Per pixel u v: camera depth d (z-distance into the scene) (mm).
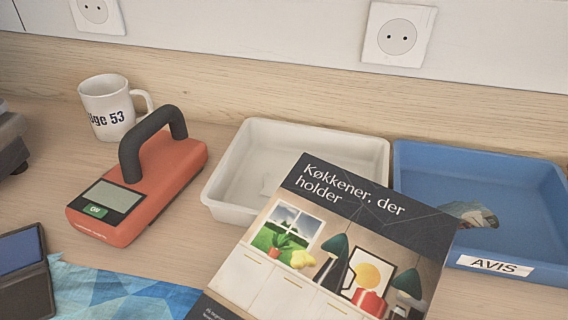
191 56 636
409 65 523
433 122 615
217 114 701
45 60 710
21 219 530
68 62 701
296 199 485
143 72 678
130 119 661
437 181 598
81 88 632
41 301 432
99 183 515
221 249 497
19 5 610
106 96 606
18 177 595
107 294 444
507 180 596
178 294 445
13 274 446
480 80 524
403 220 460
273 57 570
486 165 591
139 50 651
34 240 483
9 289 443
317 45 543
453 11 477
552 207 541
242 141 616
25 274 452
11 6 614
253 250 443
